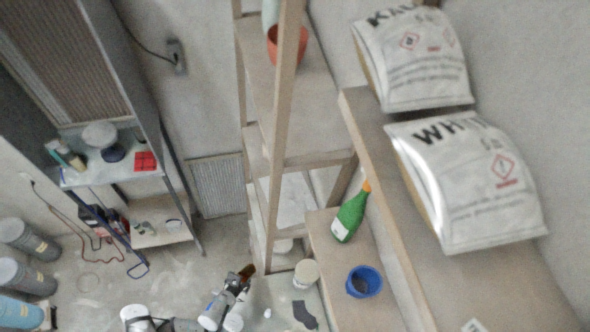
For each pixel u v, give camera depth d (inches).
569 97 8.97
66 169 47.13
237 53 30.05
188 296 79.95
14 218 70.66
